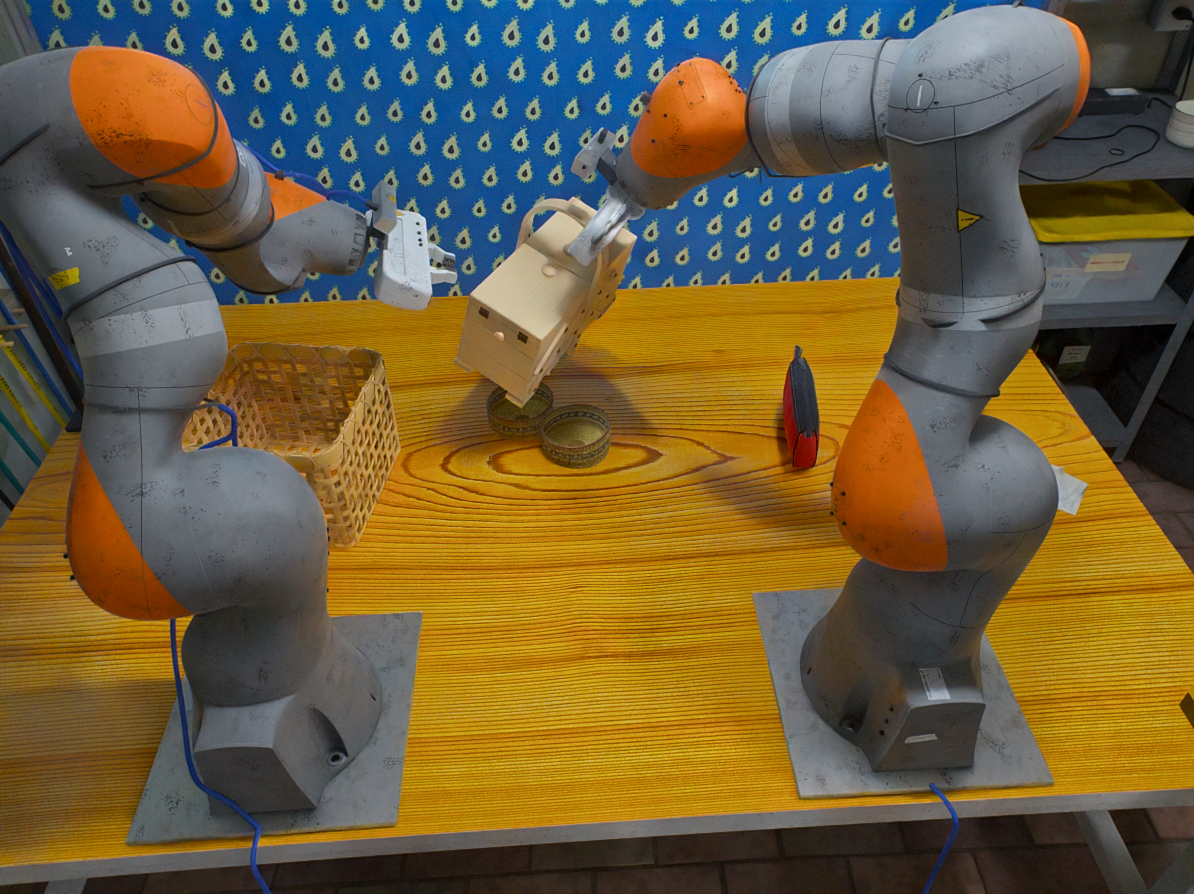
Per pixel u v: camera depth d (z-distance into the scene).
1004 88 0.765
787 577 1.390
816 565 1.407
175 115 0.851
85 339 0.872
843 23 1.682
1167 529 2.442
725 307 1.966
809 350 1.841
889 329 1.894
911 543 0.943
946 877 1.761
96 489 0.883
